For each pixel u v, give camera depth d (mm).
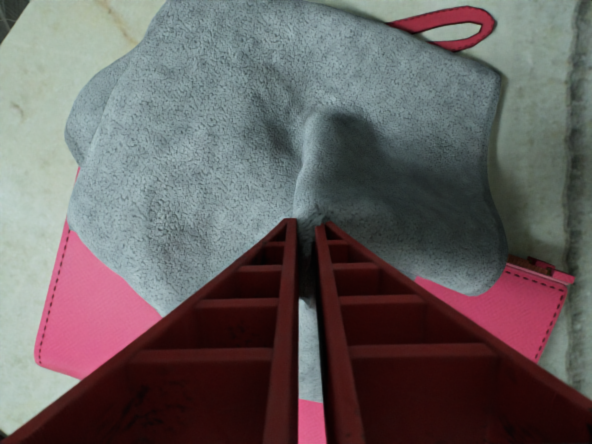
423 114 178
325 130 157
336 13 164
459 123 178
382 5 179
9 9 188
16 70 191
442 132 178
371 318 73
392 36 167
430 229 136
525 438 54
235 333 74
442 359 57
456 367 57
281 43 161
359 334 74
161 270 147
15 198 199
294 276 85
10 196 199
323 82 174
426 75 172
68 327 179
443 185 166
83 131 164
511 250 191
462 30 179
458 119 178
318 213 120
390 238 130
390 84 175
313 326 125
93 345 180
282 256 104
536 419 52
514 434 56
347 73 173
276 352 58
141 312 176
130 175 147
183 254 150
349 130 166
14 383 213
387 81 175
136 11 185
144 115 149
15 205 200
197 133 152
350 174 150
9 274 205
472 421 60
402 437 61
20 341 210
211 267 154
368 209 128
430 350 58
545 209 188
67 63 189
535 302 168
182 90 152
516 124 183
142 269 146
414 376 58
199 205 150
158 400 60
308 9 162
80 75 190
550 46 178
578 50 178
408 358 57
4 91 193
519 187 187
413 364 57
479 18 175
